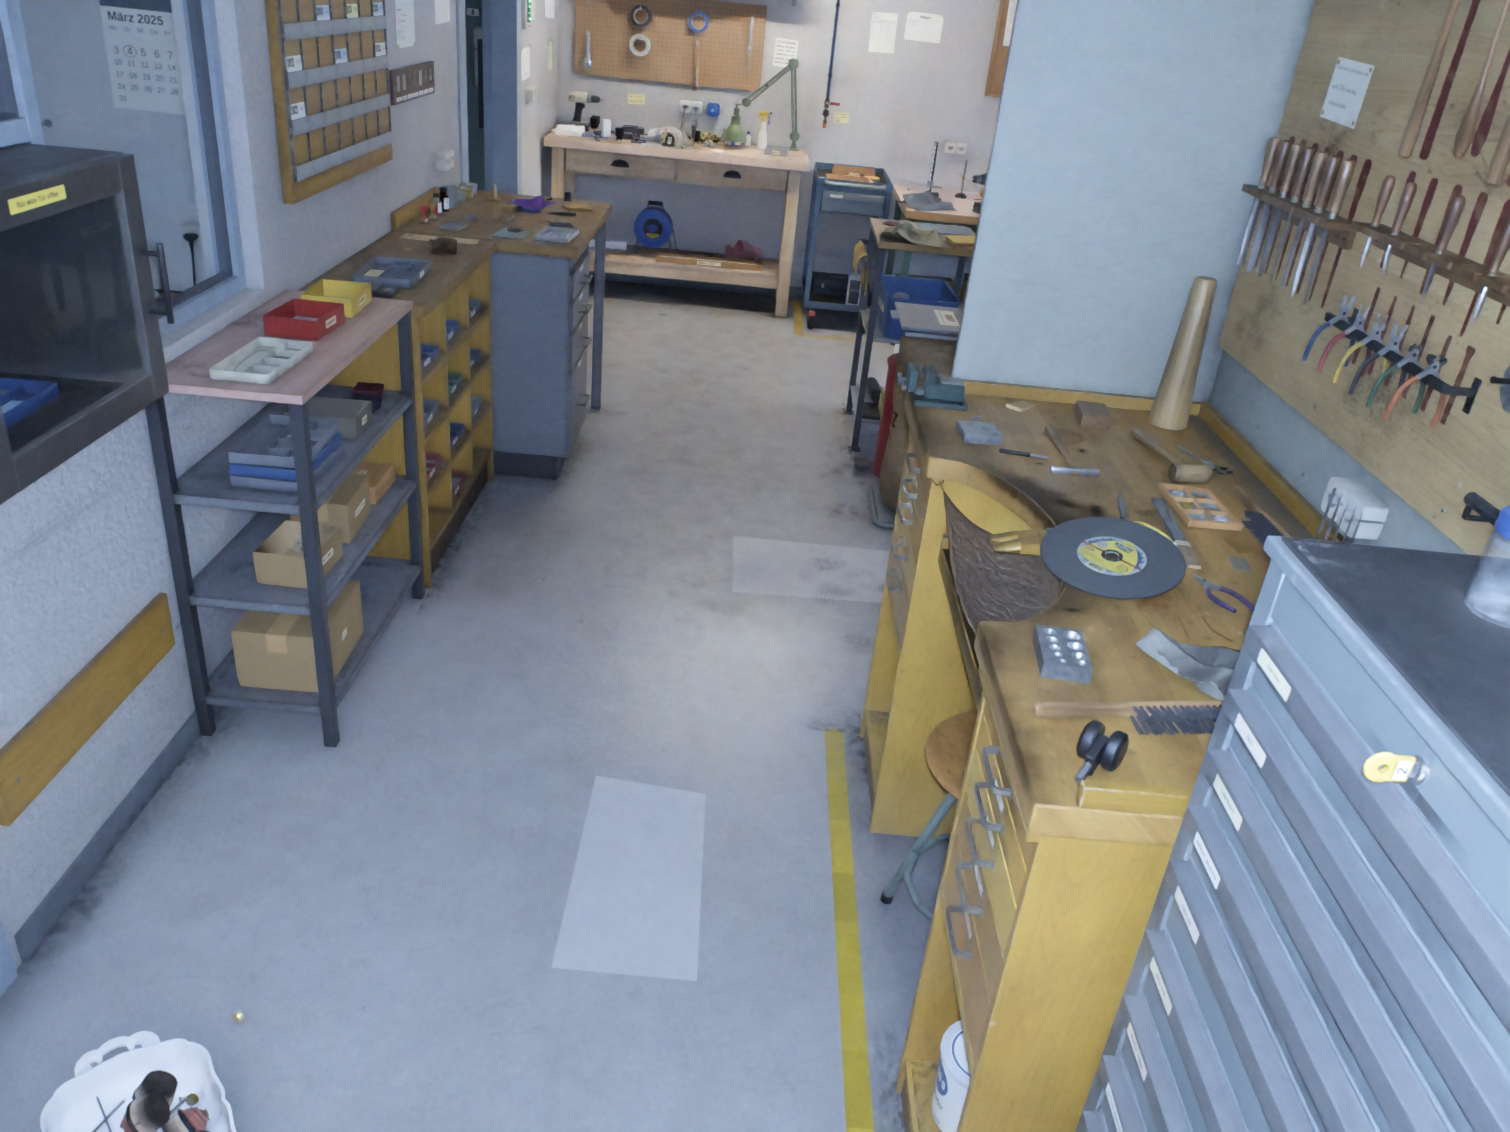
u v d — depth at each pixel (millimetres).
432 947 2270
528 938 2314
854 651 3435
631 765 2847
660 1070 2064
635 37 6479
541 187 6487
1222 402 2533
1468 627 955
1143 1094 1300
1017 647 1593
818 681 3269
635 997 2206
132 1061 1914
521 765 2807
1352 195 2003
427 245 3756
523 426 4254
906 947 2386
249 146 2784
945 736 2221
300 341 2619
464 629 3344
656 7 6456
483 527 3948
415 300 3161
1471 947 739
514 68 5546
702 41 6532
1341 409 1978
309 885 2387
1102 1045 1478
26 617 2064
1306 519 2073
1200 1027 1165
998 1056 1491
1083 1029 1464
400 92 3829
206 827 2512
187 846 2455
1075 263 2475
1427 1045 774
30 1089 1913
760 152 6523
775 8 6464
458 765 2785
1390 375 1834
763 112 6566
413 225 4005
